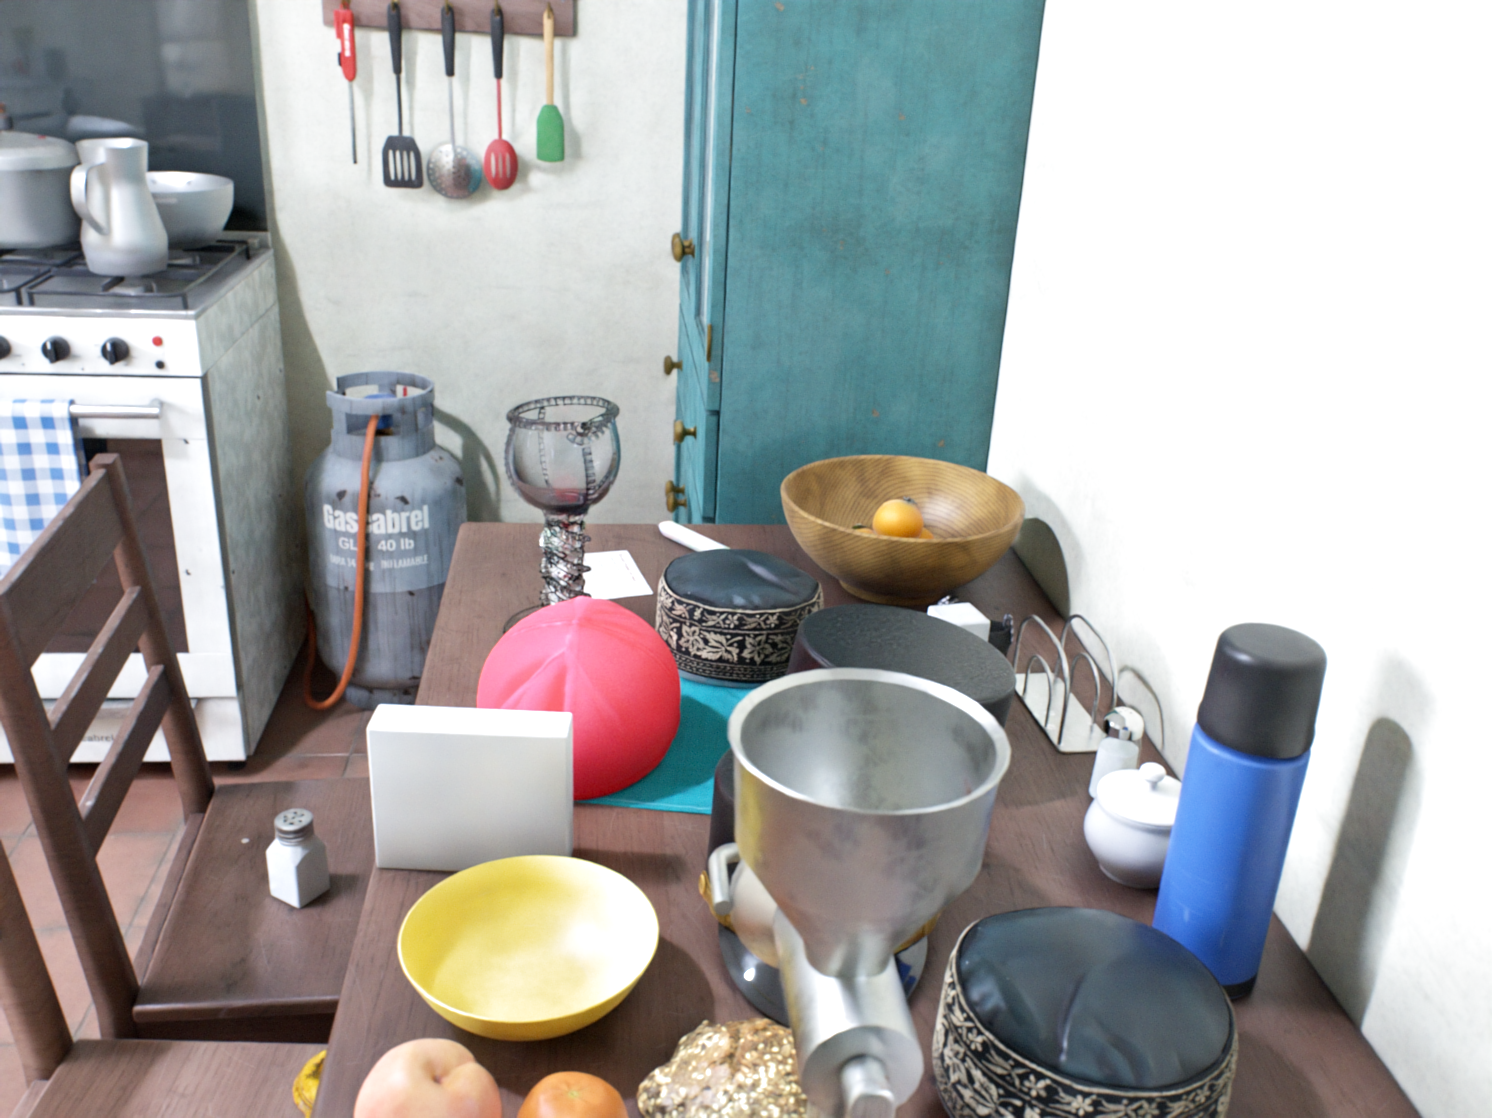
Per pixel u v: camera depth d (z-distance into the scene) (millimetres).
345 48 2467
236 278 2359
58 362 2125
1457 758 838
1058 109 1573
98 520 1417
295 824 1436
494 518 2927
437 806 1018
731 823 955
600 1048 878
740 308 1727
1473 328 824
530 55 2562
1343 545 967
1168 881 947
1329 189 988
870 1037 636
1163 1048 784
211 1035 1346
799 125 1645
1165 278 1273
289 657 2774
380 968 937
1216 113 1169
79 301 2182
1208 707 890
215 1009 1320
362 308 2719
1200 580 1196
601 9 2543
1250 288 1107
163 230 2206
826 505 1642
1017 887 1059
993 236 1723
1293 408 1037
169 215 2321
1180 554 1238
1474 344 823
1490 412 808
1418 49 881
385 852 1034
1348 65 963
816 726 696
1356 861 949
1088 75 1476
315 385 2772
